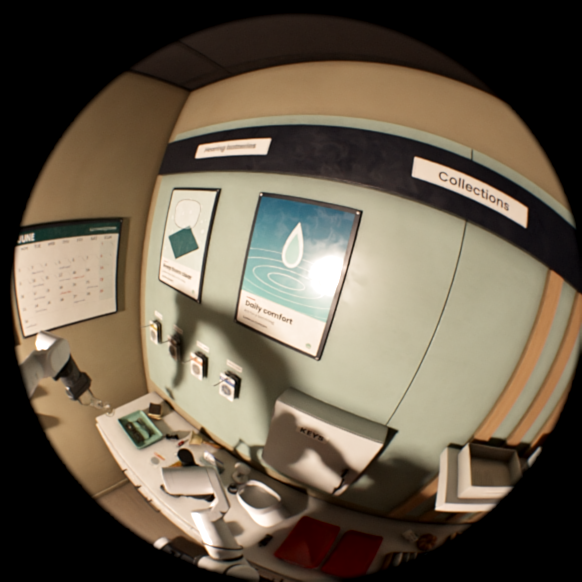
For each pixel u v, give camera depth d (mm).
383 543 462
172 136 770
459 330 445
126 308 931
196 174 695
